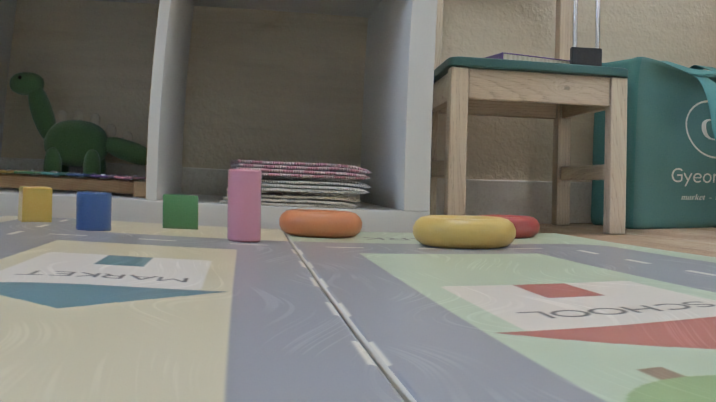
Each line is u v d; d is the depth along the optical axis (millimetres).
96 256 455
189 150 1227
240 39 1281
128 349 225
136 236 627
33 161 1085
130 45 1188
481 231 737
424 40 1013
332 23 1358
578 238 939
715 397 220
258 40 1296
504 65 1137
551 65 1162
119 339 236
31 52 1103
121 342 233
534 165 1509
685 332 329
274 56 1308
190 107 1233
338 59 1359
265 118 1293
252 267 491
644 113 1364
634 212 1350
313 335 289
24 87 1008
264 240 709
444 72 1187
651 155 1365
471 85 1132
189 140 1229
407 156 992
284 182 946
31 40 1104
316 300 377
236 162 950
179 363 218
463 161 1113
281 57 1313
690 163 1392
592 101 1196
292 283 432
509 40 1506
